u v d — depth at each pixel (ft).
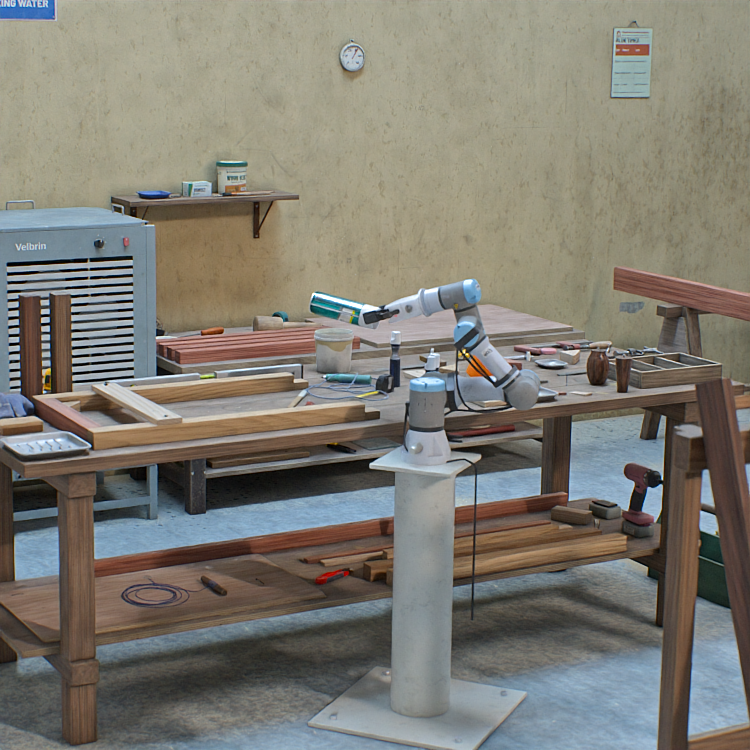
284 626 17.570
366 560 17.096
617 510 18.652
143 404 15.066
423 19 24.000
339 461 22.203
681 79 26.298
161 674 16.258
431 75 24.218
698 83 26.465
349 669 16.458
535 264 25.627
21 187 21.706
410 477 14.873
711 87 26.598
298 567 16.858
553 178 25.506
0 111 21.408
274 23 22.945
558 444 19.122
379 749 14.694
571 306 26.075
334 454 22.345
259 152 23.175
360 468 23.640
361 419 15.470
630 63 25.778
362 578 16.565
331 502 21.995
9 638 14.851
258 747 14.694
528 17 24.806
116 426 14.482
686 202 26.765
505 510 18.656
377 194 24.147
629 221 26.308
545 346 18.872
